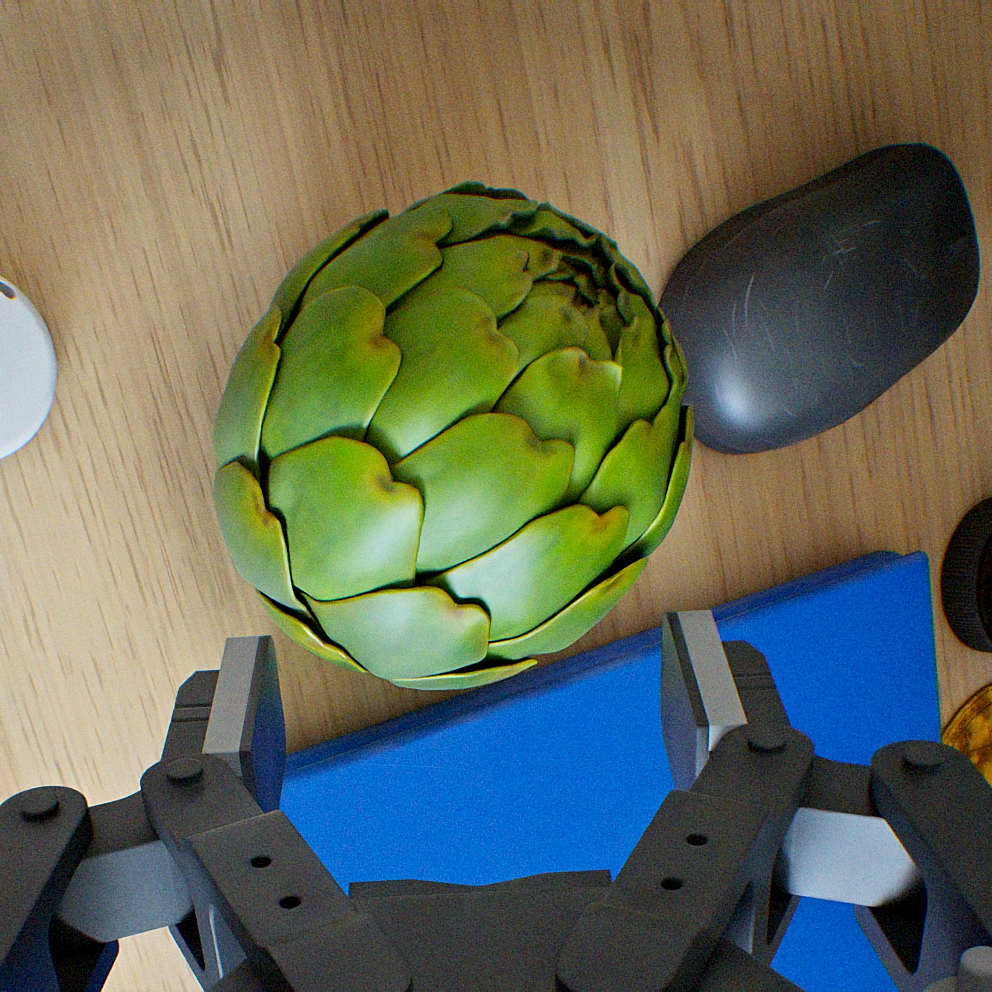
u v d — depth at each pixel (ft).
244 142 1.157
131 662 1.197
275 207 1.180
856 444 1.528
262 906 0.581
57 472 1.138
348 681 1.296
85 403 1.138
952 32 1.481
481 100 1.248
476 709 1.281
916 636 1.517
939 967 0.613
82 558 1.160
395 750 1.244
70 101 1.089
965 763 0.653
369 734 1.270
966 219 1.439
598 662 1.362
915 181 1.385
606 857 1.377
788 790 0.647
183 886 0.697
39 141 1.084
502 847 1.317
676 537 1.439
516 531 0.977
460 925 0.595
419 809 1.267
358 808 1.237
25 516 1.133
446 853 1.289
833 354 1.334
